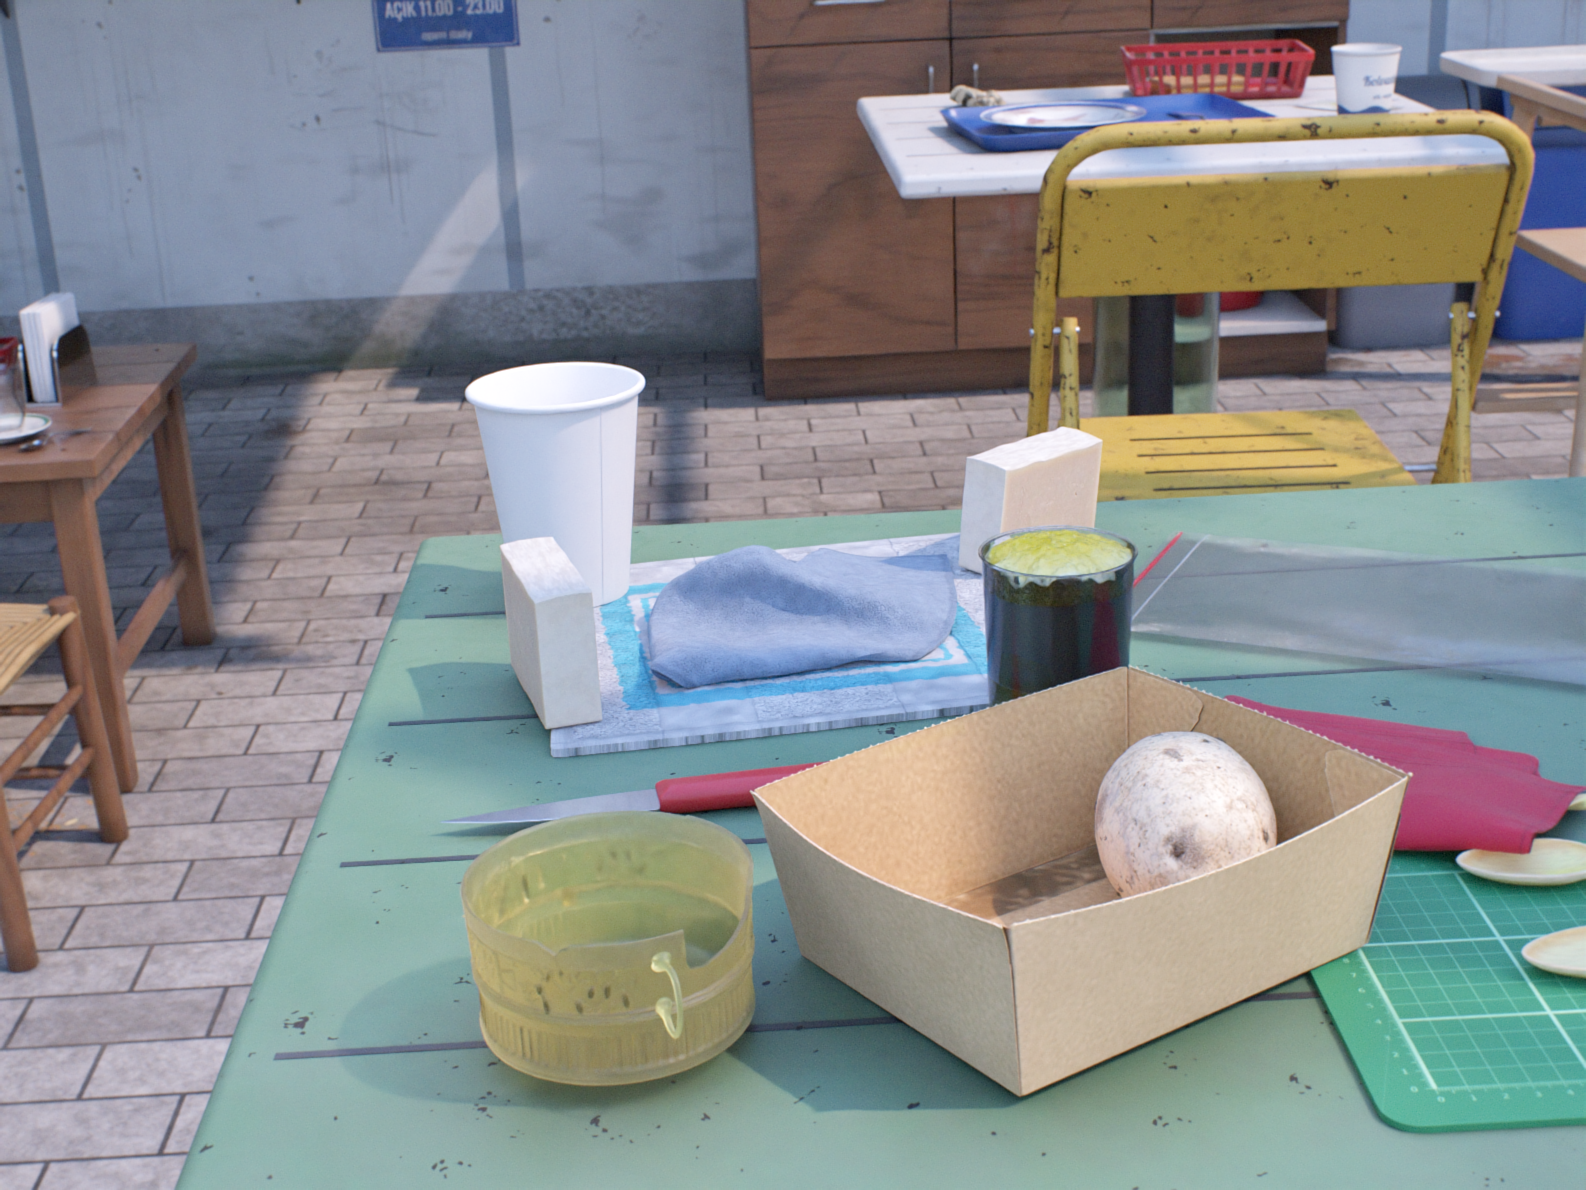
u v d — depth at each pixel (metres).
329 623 3.248
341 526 3.698
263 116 4.569
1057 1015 0.665
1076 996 0.666
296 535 3.661
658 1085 0.694
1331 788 0.761
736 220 4.690
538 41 4.543
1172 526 1.202
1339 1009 0.715
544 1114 0.681
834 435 4.107
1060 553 0.885
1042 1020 0.663
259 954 2.298
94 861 2.524
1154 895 0.660
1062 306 4.255
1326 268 2.057
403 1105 0.689
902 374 4.359
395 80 4.557
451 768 0.934
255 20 4.502
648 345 4.775
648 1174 0.649
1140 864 0.742
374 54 4.536
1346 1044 0.696
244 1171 0.658
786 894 0.760
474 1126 0.676
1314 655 1.015
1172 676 0.998
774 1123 0.671
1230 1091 0.677
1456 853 0.816
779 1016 0.731
